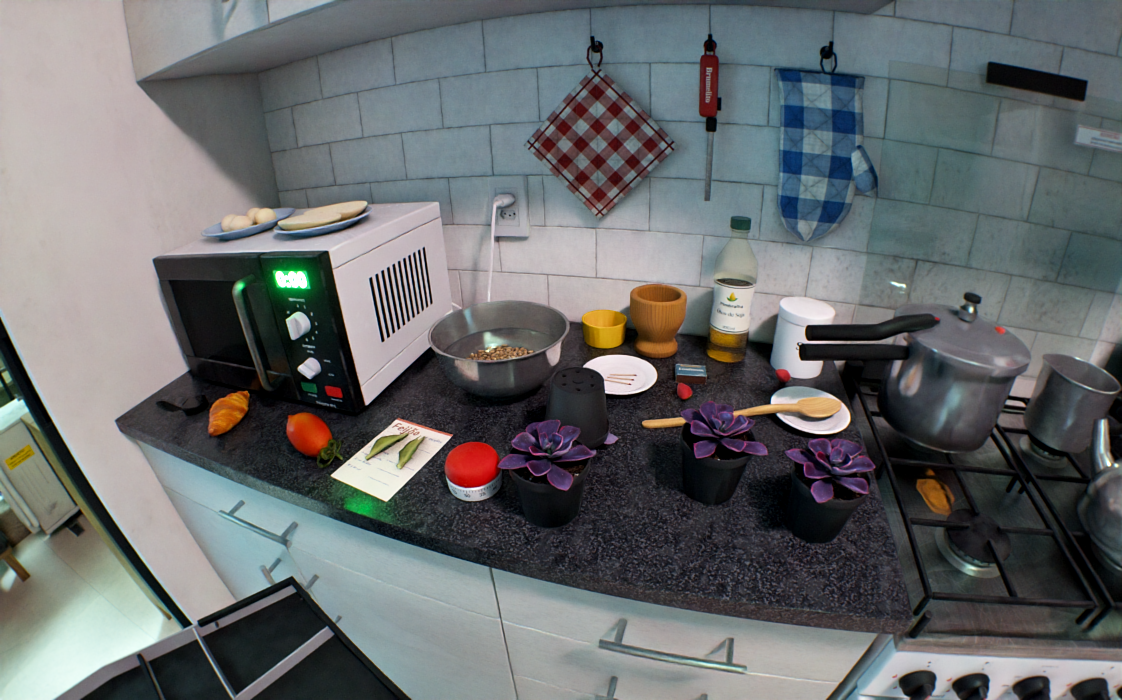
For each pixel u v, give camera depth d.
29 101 0.514
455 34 0.792
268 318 0.697
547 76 0.786
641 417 0.710
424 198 0.981
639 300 0.816
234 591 1.020
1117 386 0.481
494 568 0.522
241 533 0.797
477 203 0.951
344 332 0.678
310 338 0.684
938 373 0.547
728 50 0.672
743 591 0.438
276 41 0.675
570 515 0.533
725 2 0.625
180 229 0.855
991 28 0.499
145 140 0.735
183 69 0.696
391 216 0.786
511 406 0.754
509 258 0.988
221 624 0.582
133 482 0.802
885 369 0.666
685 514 0.538
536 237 0.947
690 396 0.729
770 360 0.827
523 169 0.887
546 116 0.824
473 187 0.936
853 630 0.402
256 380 0.785
